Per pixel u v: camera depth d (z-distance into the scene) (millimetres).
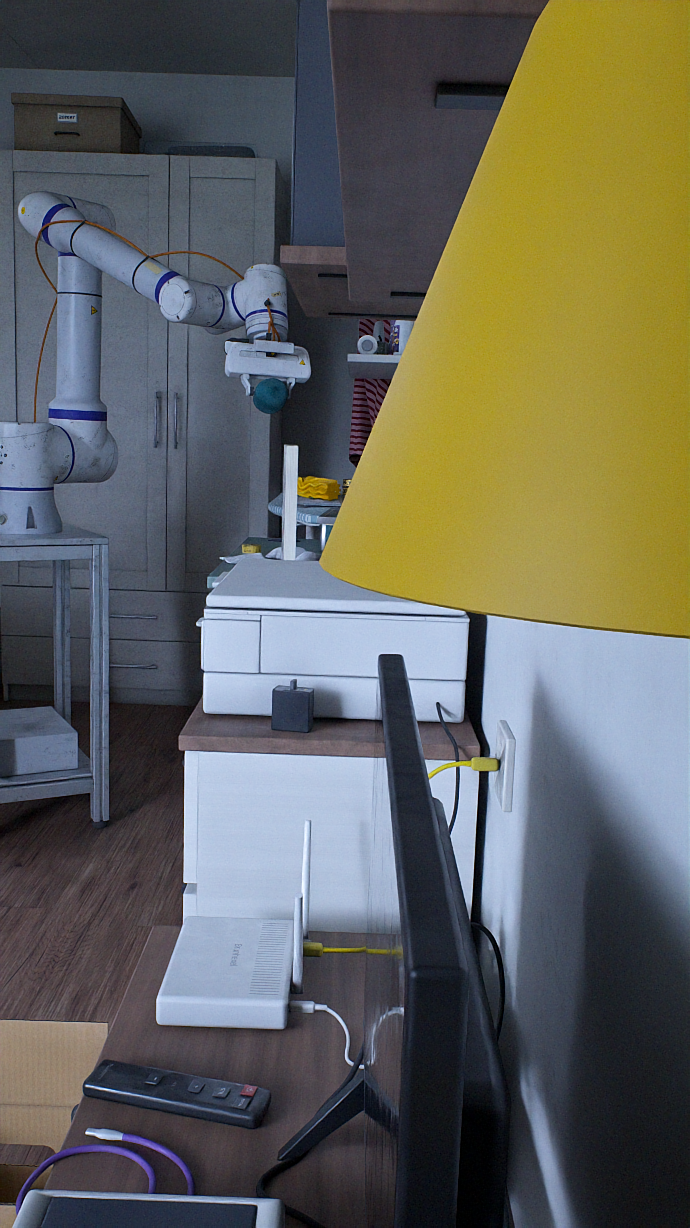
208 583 2013
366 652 1408
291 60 4229
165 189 3924
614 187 127
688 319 119
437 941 406
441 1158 396
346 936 1313
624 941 682
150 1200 786
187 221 3941
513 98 148
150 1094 966
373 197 628
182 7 3729
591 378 123
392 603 1398
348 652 1408
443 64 397
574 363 124
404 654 1408
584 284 126
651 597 114
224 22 3855
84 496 4115
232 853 1365
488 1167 482
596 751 778
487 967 1312
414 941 406
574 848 840
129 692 4275
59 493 4114
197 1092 968
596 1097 741
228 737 1342
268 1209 779
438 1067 391
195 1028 1102
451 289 145
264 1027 1095
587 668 817
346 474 4691
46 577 4159
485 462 129
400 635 1404
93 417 3008
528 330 130
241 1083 1013
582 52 135
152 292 2625
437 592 129
